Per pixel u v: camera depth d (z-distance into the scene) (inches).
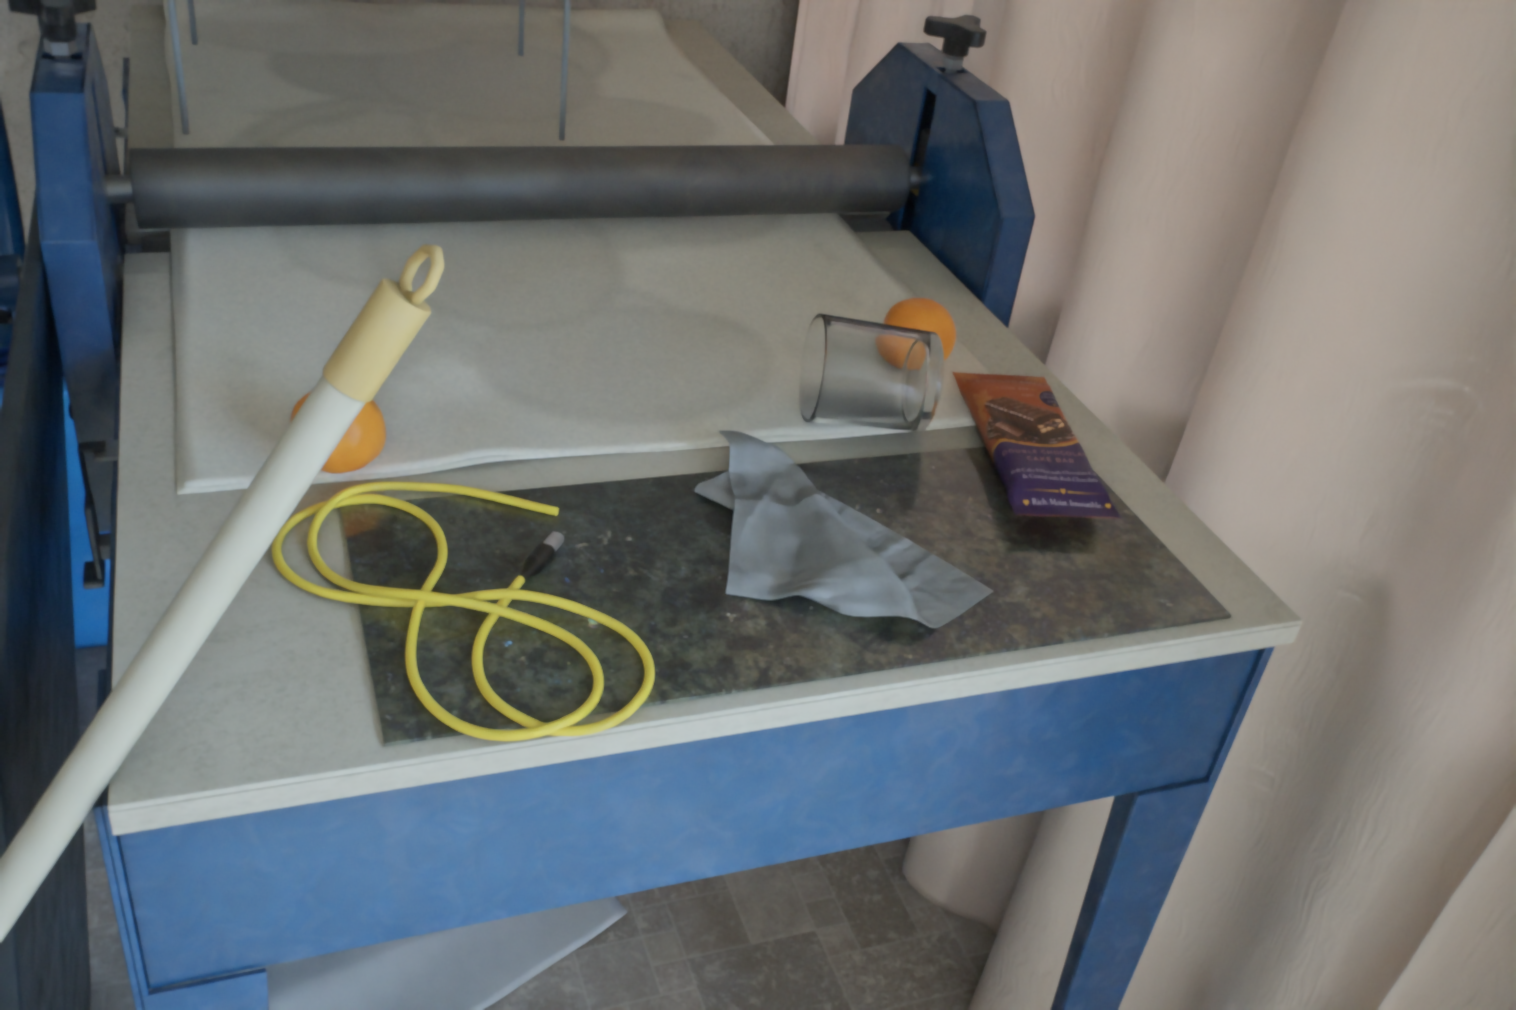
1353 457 42.76
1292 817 47.59
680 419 39.63
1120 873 40.94
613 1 80.97
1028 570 35.51
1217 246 48.03
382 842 29.96
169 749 27.02
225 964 30.44
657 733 29.59
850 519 36.34
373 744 27.80
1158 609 34.81
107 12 72.28
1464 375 39.77
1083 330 51.11
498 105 59.36
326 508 33.53
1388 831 40.66
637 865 33.35
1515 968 39.41
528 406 39.15
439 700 28.92
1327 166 38.83
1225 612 35.06
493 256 46.96
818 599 32.97
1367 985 42.99
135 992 29.76
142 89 55.91
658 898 69.63
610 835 32.38
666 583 33.18
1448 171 38.09
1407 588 41.68
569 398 39.83
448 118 57.32
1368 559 43.74
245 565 24.65
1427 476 41.32
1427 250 39.25
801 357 43.63
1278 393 42.17
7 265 43.41
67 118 38.34
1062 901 55.92
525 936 66.69
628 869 33.32
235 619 30.36
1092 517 37.99
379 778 27.58
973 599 34.11
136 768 26.51
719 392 41.17
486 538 33.76
